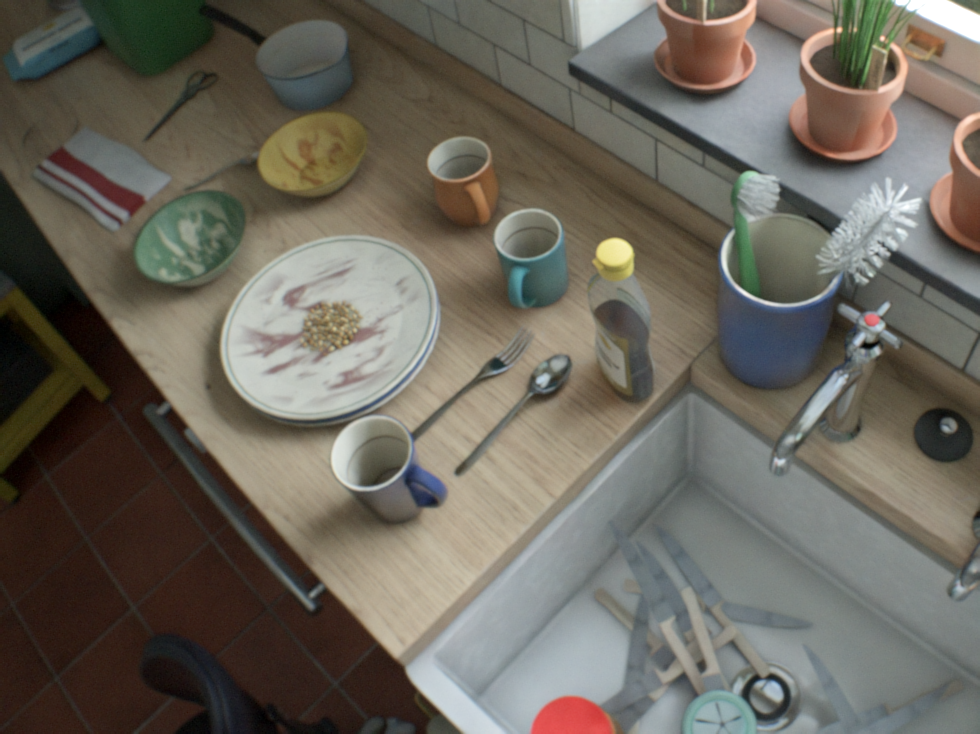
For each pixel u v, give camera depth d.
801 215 0.976
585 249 1.116
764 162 0.952
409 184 1.177
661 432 1.033
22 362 1.705
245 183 1.168
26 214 1.828
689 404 1.058
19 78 1.312
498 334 1.030
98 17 1.244
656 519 1.162
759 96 1.020
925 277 0.876
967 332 0.915
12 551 1.661
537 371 0.989
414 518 0.879
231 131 1.235
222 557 1.710
